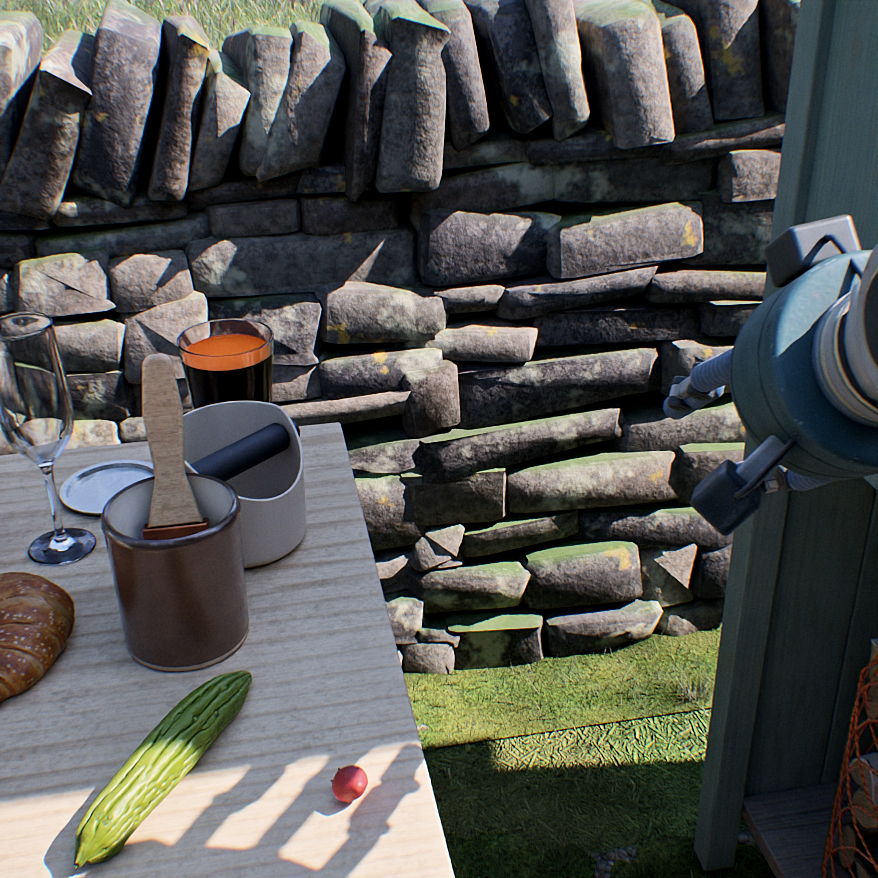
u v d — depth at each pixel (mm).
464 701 1983
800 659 1527
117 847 719
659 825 1737
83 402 1785
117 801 724
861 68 1080
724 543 2077
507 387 1913
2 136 1615
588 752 1881
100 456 1182
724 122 1842
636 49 1713
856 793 1444
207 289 1770
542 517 2008
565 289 1868
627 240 1855
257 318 1796
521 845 1708
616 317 1921
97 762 800
